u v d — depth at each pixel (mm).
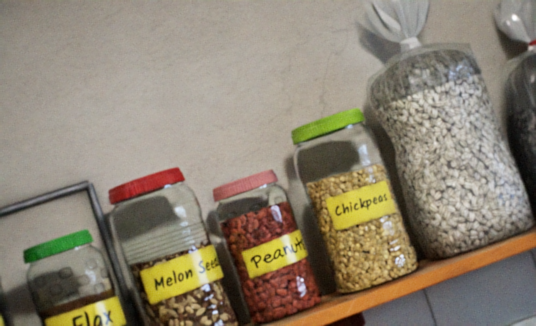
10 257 1954
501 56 2191
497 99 2180
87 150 2001
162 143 2031
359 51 2129
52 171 1984
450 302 2120
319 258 2073
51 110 1994
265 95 2081
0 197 1960
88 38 2020
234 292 2033
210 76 2062
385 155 2120
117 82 2024
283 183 2072
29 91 1989
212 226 2036
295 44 2103
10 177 1967
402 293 1826
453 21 2176
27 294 1955
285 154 2078
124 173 2011
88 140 2003
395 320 2093
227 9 2081
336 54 2118
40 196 1963
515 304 2148
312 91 2101
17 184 1969
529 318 2153
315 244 2074
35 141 1983
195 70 2057
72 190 1975
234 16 2083
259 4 2095
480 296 2134
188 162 2038
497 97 2181
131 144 2019
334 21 2124
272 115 2080
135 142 2021
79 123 2002
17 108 1981
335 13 2126
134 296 1994
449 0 2179
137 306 1993
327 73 2111
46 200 1965
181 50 2055
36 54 1998
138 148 2021
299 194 2077
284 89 2090
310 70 2104
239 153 2060
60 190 1971
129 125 2021
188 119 2045
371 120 2121
